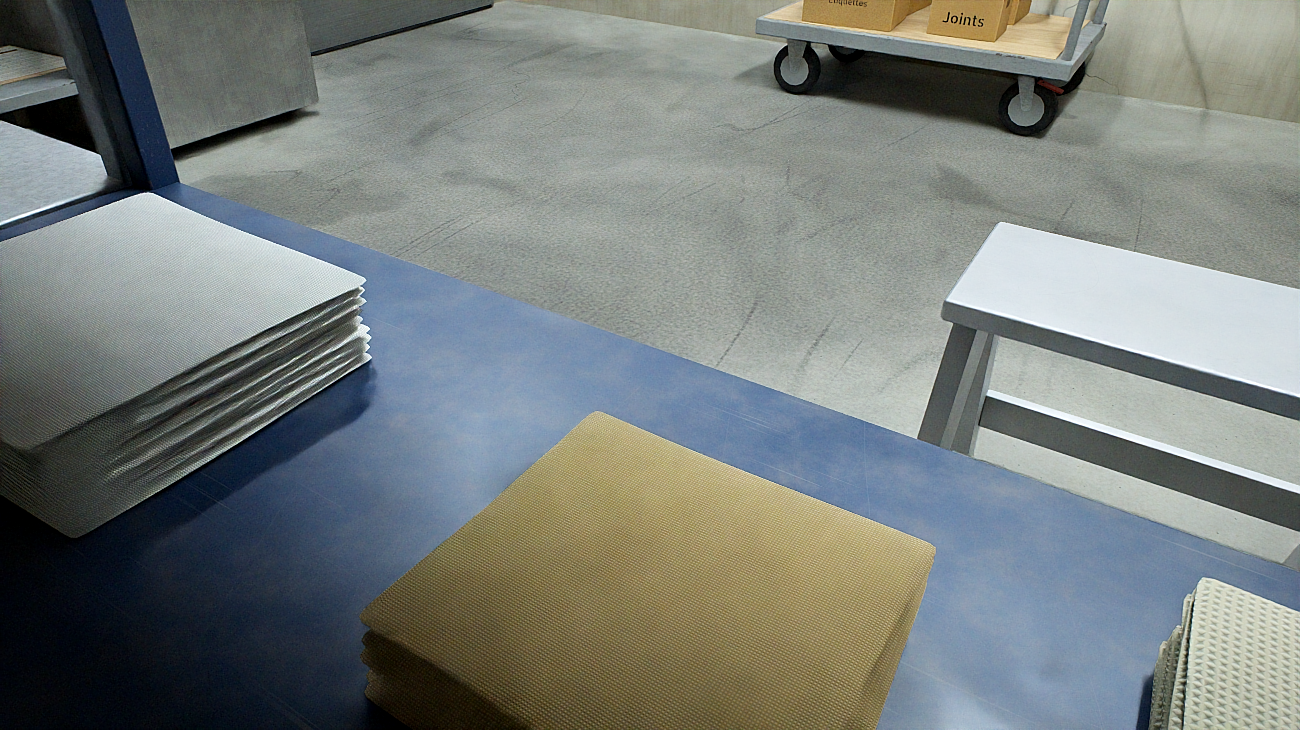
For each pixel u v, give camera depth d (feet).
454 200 6.950
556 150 7.909
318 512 1.434
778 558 1.152
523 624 1.060
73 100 7.563
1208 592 1.114
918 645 1.226
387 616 1.067
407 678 1.070
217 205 2.449
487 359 1.816
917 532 1.411
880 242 6.402
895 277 5.952
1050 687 1.172
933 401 2.949
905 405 4.729
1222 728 0.953
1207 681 1.003
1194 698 0.985
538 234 6.449
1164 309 2.743
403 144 7.993
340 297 1.686
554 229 6.524
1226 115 8.970
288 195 6.995
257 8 7.716
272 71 8.029
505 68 10.119
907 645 1.226
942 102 9.228
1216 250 6.354
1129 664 1.204
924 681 1.177
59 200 2.465
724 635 1.050
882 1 8.459
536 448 1.577
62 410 1.341
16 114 8.134
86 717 1.118
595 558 1.151
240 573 1.323
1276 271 6.089
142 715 1.122
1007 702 1.152
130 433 1.404
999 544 1.391
